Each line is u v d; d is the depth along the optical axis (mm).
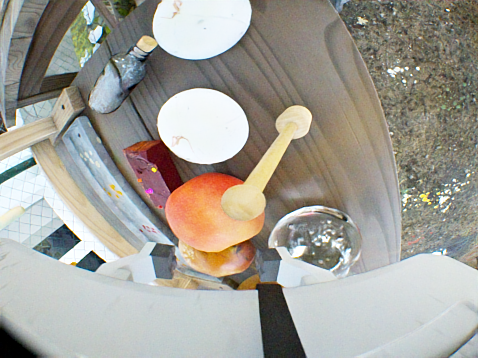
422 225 950
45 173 211
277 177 176
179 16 88
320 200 176
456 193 800
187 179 210
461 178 760
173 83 162
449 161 752
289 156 164
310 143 154
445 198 833
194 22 89
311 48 123
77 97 203
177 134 123
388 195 155
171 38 98
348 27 653
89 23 699
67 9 134
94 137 224
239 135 130
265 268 81
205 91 127
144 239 328
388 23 594
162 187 188
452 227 893
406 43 610
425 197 870
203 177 152
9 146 146
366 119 134
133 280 52
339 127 142
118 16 767
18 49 104
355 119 136
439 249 1000
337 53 120
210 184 143
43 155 216
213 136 120
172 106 121
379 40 641
